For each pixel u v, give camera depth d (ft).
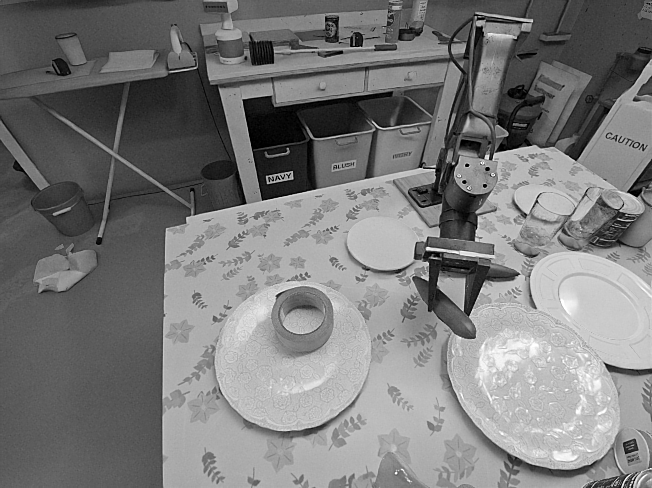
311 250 2.389
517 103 7.373
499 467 1.435
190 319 1.986
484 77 1.662
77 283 5.309
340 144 5.694
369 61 4.636
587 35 7.262
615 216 2.188
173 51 4.318
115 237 6.076
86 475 3.432
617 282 2.090
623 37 6.568
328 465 1.451
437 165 2.500
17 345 4.511
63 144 5.908
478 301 2.071
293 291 1.905
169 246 2.422
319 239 2.469
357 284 2.172
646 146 4.330
